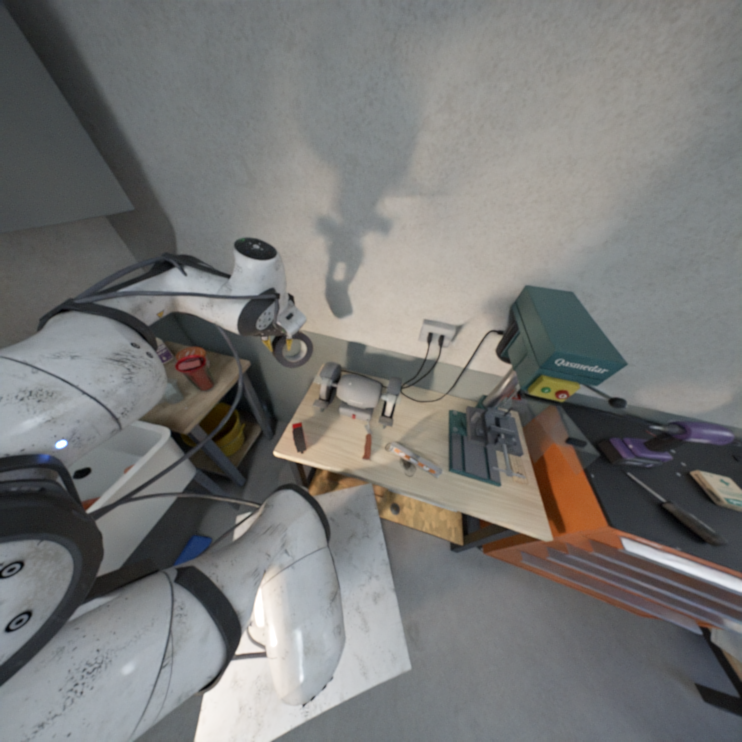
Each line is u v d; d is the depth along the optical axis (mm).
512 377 786
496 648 1215
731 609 856
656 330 778
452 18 492
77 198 653
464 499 865
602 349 547
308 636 334
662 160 552
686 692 1235
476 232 693
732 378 838
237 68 604
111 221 978
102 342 267
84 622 230
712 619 919
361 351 1131
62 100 617
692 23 462
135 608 245
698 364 826
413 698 1101
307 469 1656
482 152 587
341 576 667
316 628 340
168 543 1355
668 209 597
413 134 593
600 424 969
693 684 1254
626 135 538
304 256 867
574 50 488
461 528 1330
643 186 579
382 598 648
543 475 998
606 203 605
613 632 1313
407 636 1201
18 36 565
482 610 1288
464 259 747
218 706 538
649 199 591
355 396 942
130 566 277
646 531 729
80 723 207
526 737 1087
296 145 662
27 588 167
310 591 359
